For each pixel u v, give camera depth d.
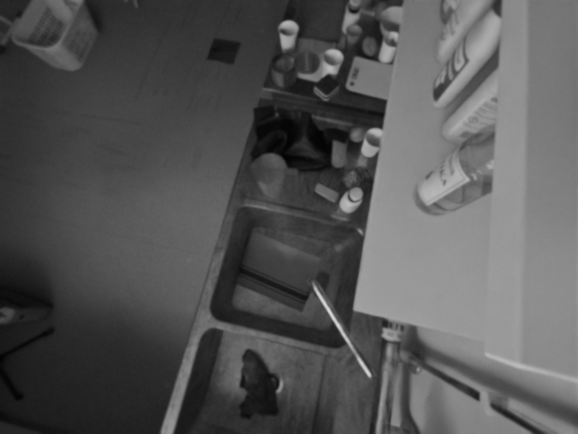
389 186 0.482
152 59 2.241
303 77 1.130
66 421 1.617
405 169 0.490
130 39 2.290
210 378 1.114
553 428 0.308
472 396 0.404
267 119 1.074
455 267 0.448
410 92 0.529
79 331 1.737
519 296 0.099
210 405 1.092
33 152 2.039
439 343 0.559
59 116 2.112
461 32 0.474
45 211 1.928
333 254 1.237
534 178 0.110
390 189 0.481
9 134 2.075
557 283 0.100
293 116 1.031
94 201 1.946
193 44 2.278
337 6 1.202
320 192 0.979
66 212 1.926
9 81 2.189
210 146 2.051
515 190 0.112
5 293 1.651
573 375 0.092
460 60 0.428
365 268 0.447
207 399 1.097
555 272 0.101
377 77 1.109
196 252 1.859
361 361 0.692
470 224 0.465
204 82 2.188
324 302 0.711
